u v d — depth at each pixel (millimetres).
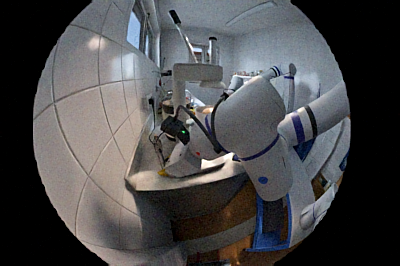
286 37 499
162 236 343
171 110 465
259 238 300
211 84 269
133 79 406
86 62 90
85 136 119
